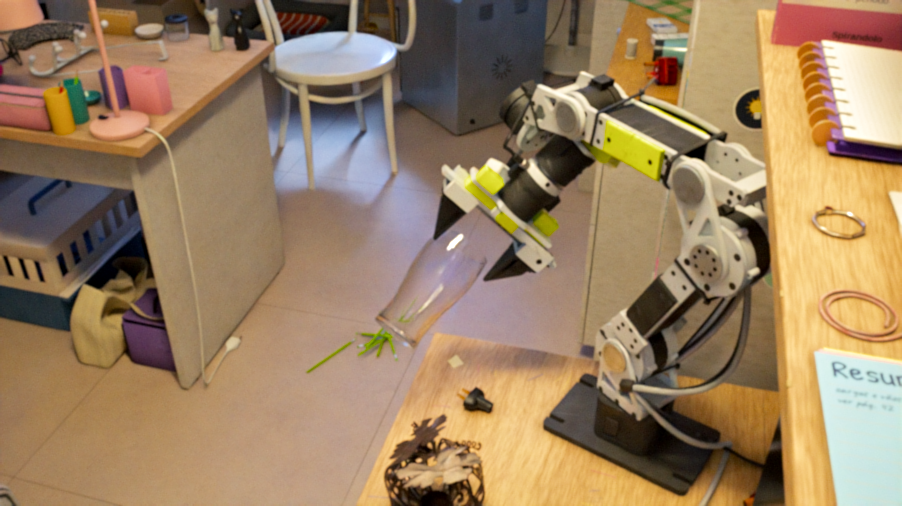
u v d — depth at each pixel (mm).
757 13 916
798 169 616
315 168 3344
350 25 3305
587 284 2238
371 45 3184
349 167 3350
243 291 2520
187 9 4800
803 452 389
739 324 1240
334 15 4574
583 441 1134
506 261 1130
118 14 2414
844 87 697
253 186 2480
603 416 1115
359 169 3336
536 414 1191
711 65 1048
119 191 2630
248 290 2551
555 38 4455
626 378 1064
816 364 432
